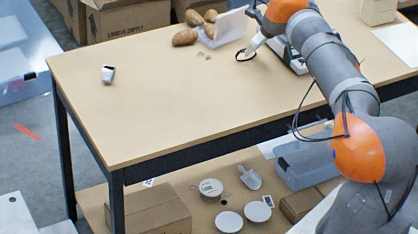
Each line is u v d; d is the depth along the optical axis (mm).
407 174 1842
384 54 2859
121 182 2390
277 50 2782
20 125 3770
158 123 2465
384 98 2823
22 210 2656
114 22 3993
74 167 3557
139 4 3995
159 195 3052
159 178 3308
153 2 4029
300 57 2734
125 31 4065
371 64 2800
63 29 4479
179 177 3320
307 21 2295
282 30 2556
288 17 2473
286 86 2660
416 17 4833
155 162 2412
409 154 1805
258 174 3302
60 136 2927
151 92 2591
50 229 2918
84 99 2542
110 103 2533
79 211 3337
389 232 1936
